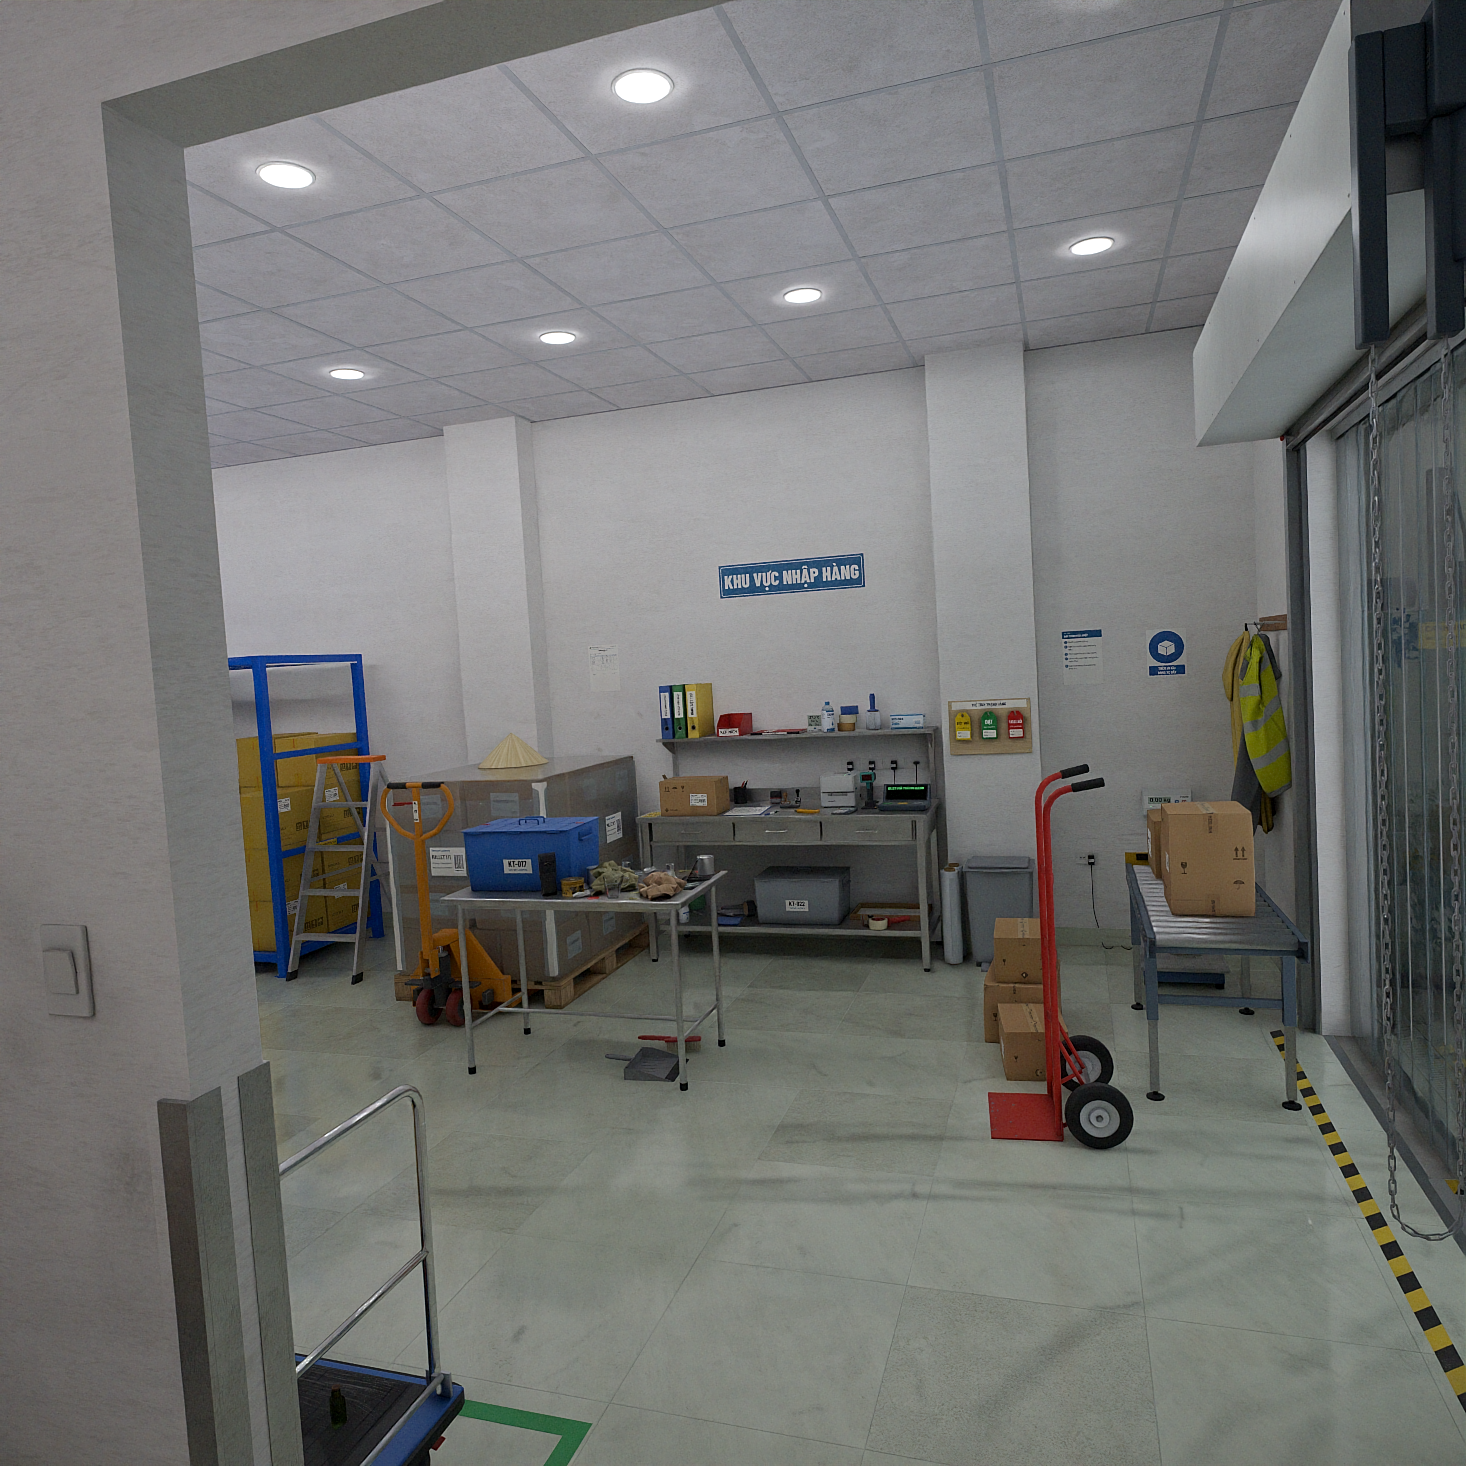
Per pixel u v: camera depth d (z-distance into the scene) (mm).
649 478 6450
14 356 1286
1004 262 4381
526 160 3273
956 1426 2278
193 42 1170
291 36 1130
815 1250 2988
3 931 1364
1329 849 4294
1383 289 1893
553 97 2925
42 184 1253
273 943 6215
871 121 3159
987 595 5669
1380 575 1951
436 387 5744
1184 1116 3686
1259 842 5531
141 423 1253
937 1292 2758
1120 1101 3446
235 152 3120
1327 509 4207
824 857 6278
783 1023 4872
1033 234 4101
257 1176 1379
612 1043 4743
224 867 1349
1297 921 4384
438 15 1094
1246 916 3834
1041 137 3321
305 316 4530
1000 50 2824
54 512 1284
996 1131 3643
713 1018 4998
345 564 7187
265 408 5967
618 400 6250
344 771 6815
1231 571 5479
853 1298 2754
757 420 6211
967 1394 2374
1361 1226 2946
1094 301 4949
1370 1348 2447
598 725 6680
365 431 6643
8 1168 1393
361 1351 2655
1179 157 3516
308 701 7366
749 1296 2789
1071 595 5734
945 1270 2854
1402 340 2823
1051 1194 3216
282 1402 1406
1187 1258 2843
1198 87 3075
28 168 1257
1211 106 3190
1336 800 4273
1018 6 2635
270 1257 1395
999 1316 2644
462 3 1077
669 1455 2243
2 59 1258
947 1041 4526
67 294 1253
